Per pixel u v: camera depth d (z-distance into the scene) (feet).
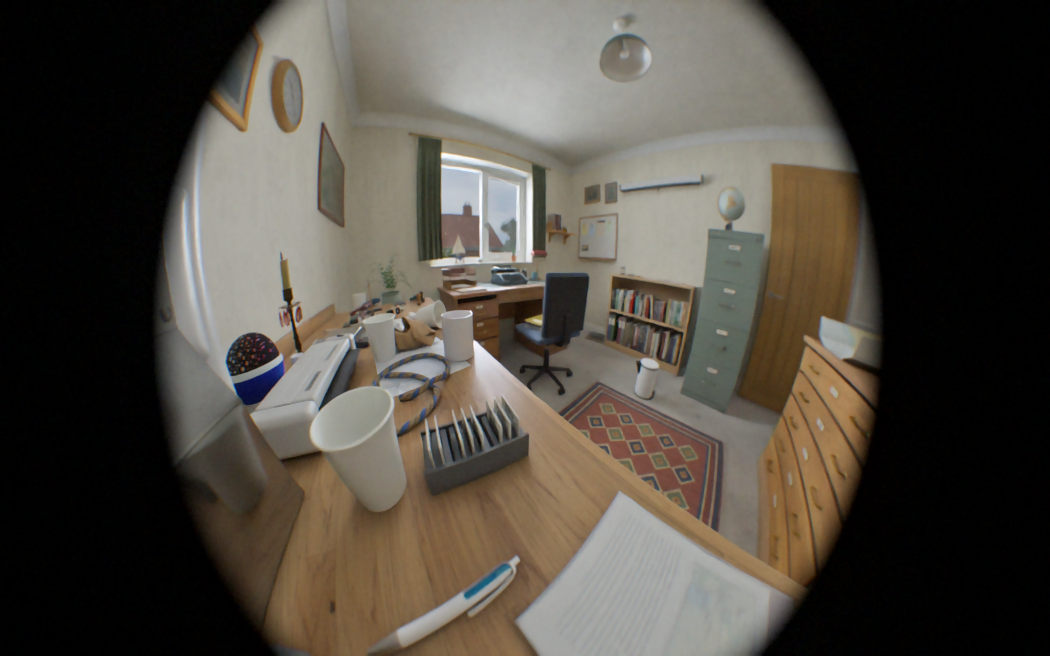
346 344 1.269
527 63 3.158
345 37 1.417
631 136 5.474
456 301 5.044
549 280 4.310
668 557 0.327
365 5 1.077
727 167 3.654
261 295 1.016
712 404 4.007
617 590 0.296
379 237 5.213
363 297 3.068
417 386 1.188
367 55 2.045
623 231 7.686
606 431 3.997
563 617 0.264
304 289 1.953
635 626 0.209
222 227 0.476
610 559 0.372
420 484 0.605
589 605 0.279
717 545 0.297
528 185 8.330
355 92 2.820
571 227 10.142
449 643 0.210
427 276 6.468
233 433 0.189
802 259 2.126
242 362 0.500
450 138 5.672
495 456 0.673
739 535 1.321
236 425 0.204
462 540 0.451
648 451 3.313
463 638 0.225
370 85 2.849
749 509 1.540
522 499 0.588
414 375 1.248
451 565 0.381
